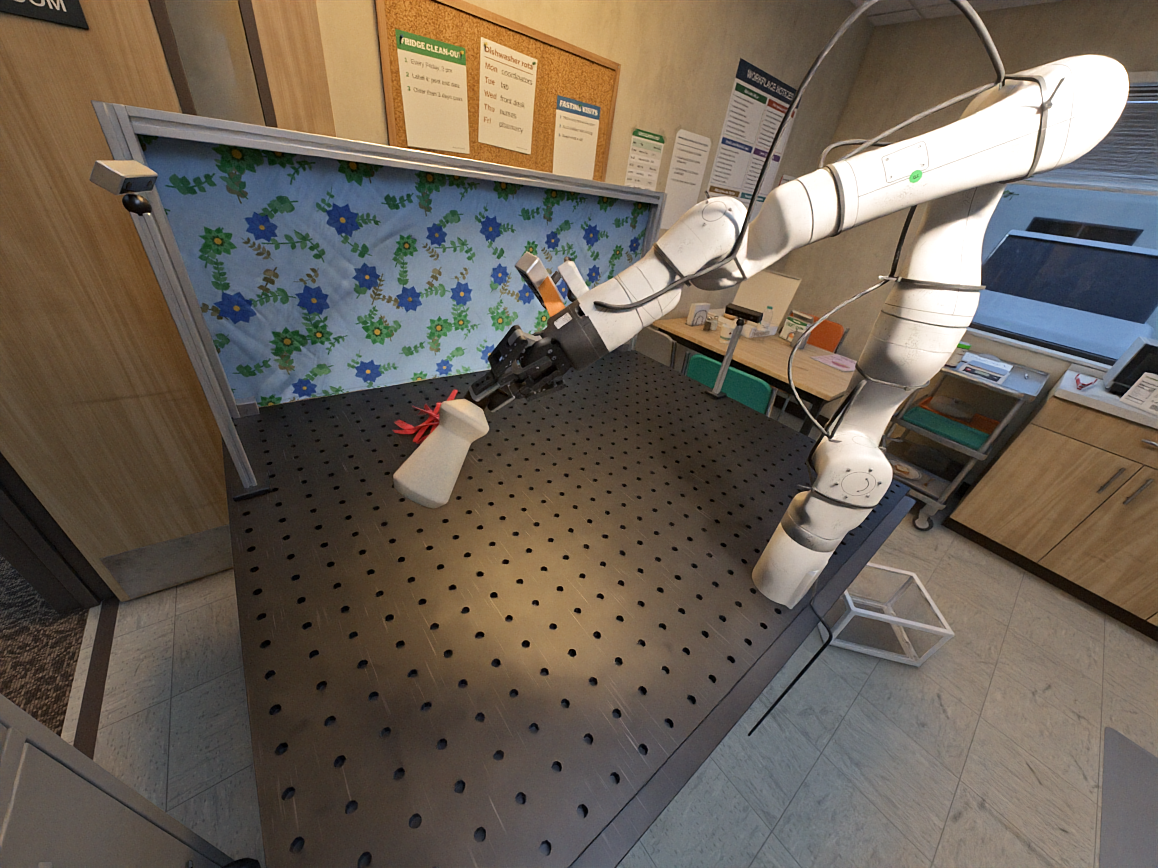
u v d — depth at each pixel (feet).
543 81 4.662
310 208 2.956
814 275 9.616
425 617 2.002
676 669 1.942
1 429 3.115
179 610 4.326
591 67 4.905
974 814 3.667
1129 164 5.773
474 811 1.410
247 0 2.764
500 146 4.730
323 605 1.983
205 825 2.986
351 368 3.714
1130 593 5.637
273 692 1.636
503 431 3.561
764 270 8.341
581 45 4.737
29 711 3.402
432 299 3.861
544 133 4.964
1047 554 6.237
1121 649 5.505
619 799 1.491
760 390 5.123
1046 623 5.745
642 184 6.259
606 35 4.848
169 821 1.590
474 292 4.081
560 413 3.977
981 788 3.856
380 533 2.414
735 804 3.529
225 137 2.427
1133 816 3.761
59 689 3.569
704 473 3.409
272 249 2.947
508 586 2.218
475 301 4.136
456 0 3.827
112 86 2.624
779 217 1.363
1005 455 6.357
